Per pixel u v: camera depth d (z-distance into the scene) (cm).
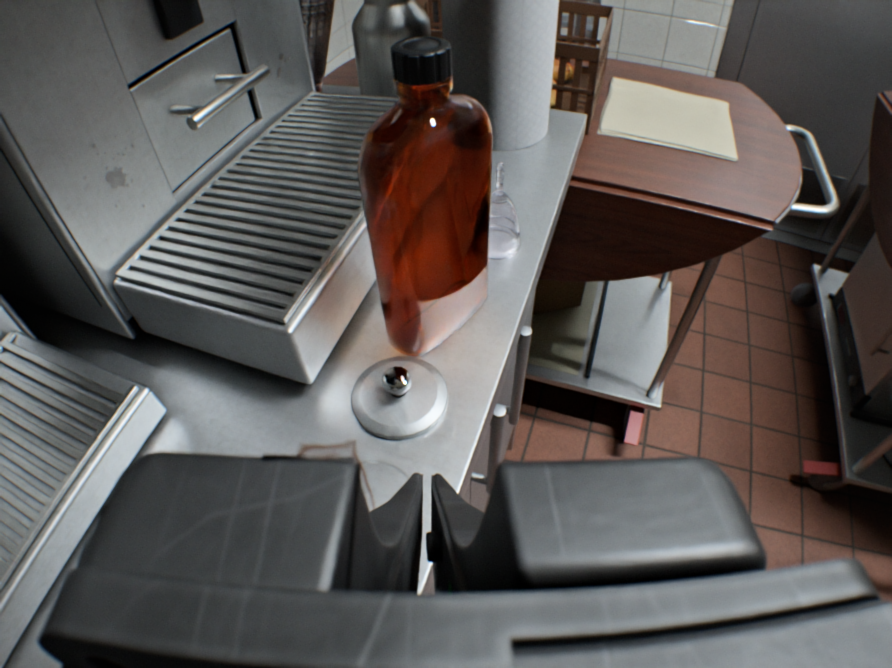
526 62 49.3
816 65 136.2
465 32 47.7
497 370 37.5
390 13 50.9
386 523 9.1
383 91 56.9
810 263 173.0
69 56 26.8
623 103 93.4
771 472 122.4
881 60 125.7
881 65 126.7
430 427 34.5
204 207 39.9
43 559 26.2
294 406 36.2
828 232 176.5
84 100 29.0
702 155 81.7
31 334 39.6
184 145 39.9
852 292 127.5
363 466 33.1
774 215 70.8
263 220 38.2
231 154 45.1
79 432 30.5
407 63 24.3
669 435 131.8
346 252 36.2
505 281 43.4
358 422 35.2
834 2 120.4
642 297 143.5
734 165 79.8
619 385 124.8
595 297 144.1
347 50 122.6
